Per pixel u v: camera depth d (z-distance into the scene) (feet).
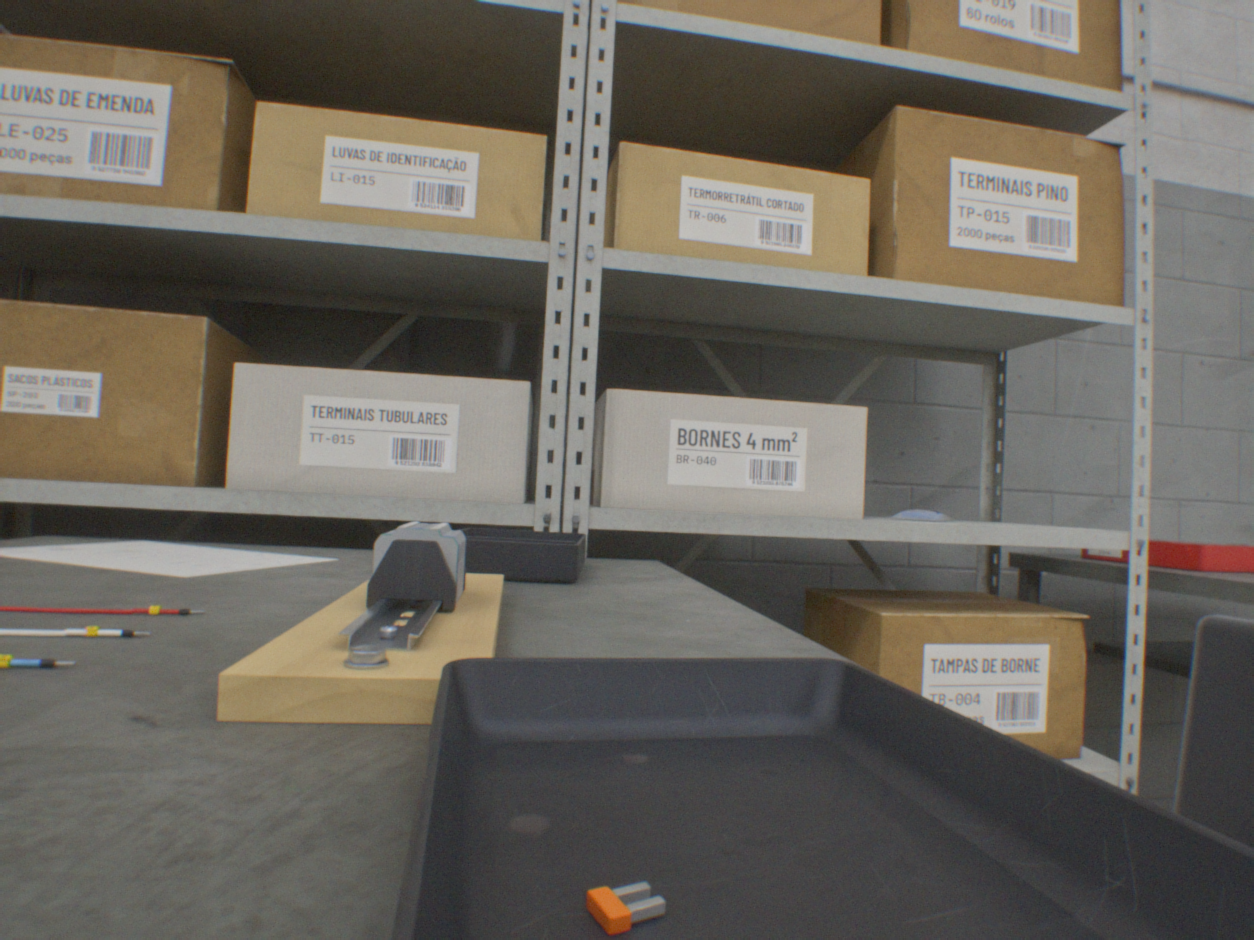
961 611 3.953
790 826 0.635
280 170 3.298
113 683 0.977
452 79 4.185
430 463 3.377
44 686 0.940
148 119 3.256
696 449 3.597
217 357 3.408
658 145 4.823
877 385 5.668
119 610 1.442
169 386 3.188
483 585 1.771
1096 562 4.655
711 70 3.976
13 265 4.071
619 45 3.789
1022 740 3.892
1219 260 6.245
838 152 4.842
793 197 3.720
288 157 3.306
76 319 3.097
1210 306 6.214
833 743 0.863
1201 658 2.512
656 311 4.538
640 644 1.451
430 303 4.557
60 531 4.698
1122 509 6.008
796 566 5.522
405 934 0.319
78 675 1.002
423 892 0.370
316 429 3.315
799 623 5.514
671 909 0.496
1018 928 0.485
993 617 3.876
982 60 3.837
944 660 3.813
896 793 0.718
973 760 0.673
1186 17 6.269
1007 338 4.722
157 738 0.788
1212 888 0.441
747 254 3.664
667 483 3.571
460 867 0.507
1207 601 6.131
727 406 3.627
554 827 0.612
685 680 0.903
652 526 3.409
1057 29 3.937
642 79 4.101
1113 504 5.994
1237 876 0.430
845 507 3.704
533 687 0.860
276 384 3.299
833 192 3.767
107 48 3.228
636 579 2.553
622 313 4.633
